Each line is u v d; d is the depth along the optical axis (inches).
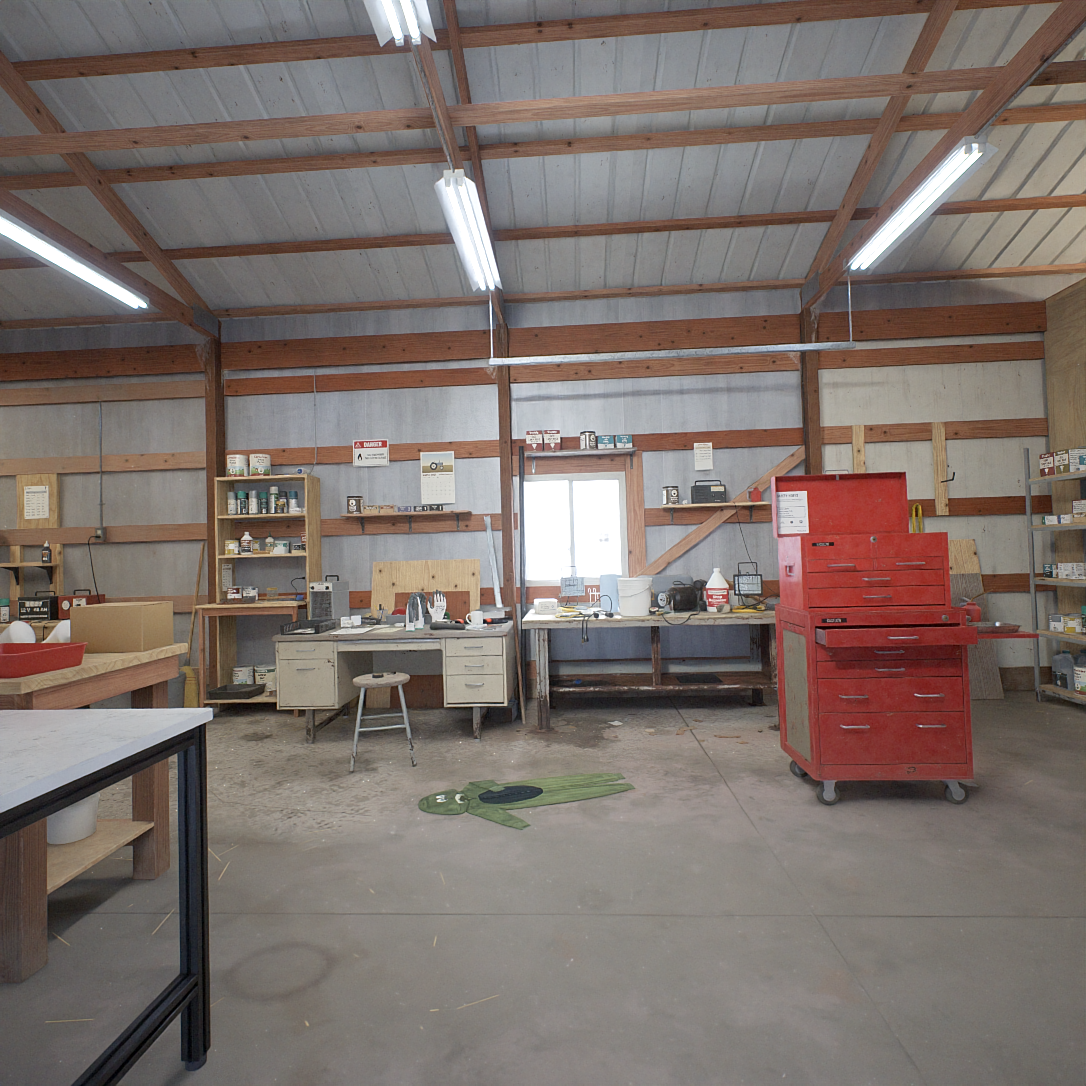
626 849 96.79
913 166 159.26
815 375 192.42
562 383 203.97
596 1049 57.97
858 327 195.93
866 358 197.05
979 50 133.47
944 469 194.09
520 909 81.24
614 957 71.06
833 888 84.08
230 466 199.98
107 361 209.99
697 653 199.26
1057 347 188.80
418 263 188.32
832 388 198.92
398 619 175.85
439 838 102.48
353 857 96.79
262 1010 64.30
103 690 80.77
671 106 111.84
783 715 125.36
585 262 188.56
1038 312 192.90
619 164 157.89
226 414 210.35
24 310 206.06
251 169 156.47
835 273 172.46
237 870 93.78
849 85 108.06
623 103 110.74
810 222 174.19
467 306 206.50
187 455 209.14
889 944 71.97
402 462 206.38
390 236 177.66
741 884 85.74
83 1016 64.24
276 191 164.36
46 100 141.56
